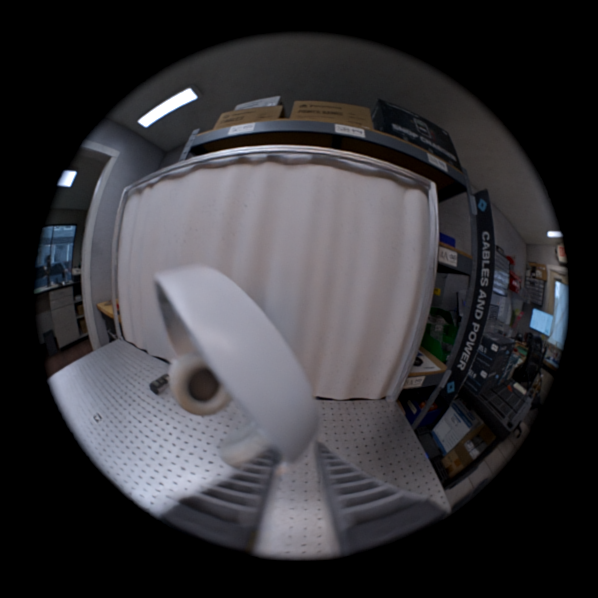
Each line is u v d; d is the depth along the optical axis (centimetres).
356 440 31.0
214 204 40.4
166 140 71.7
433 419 58.1
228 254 42.9
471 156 46.3
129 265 44.0
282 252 42.4
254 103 39.3
